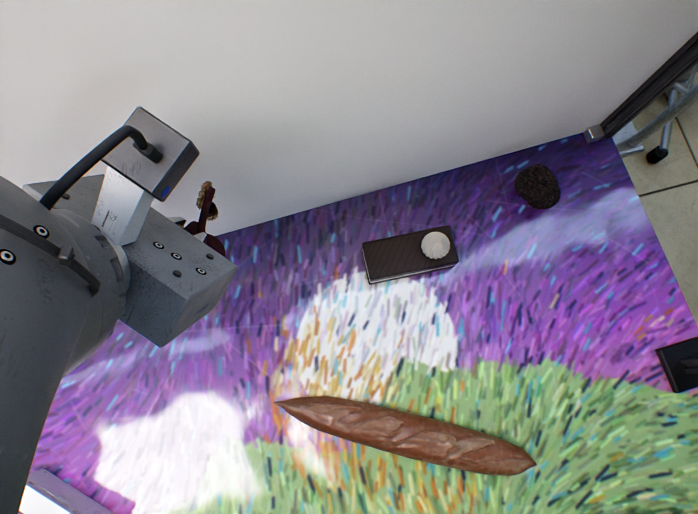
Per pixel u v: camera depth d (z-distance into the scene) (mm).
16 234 184
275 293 708
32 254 191
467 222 732
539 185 689
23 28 290
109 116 390
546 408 677
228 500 650
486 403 678
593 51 523
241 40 352
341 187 686
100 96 365
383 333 697
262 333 696
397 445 638
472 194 741
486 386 683
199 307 384
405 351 692
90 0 285
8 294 172
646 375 687
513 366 689
